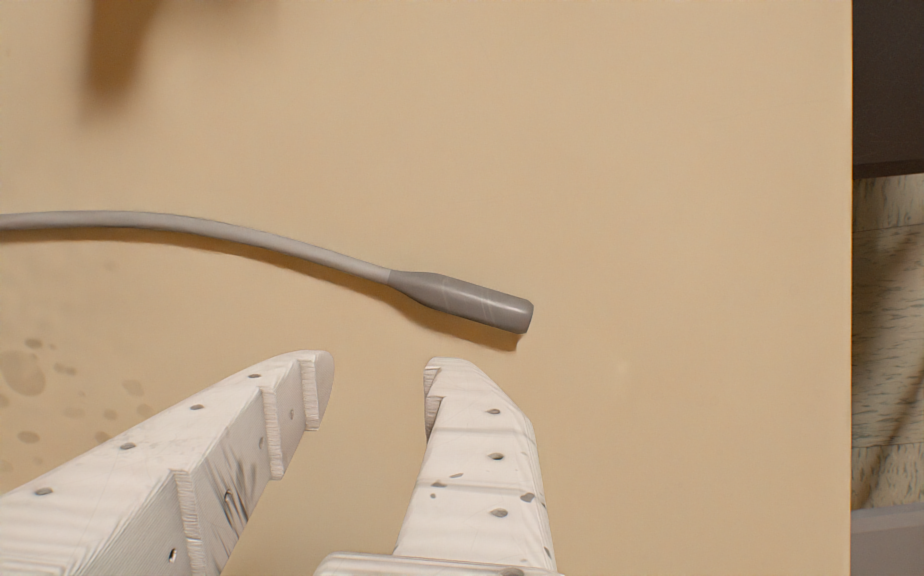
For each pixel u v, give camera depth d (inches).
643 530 8.95
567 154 7.41
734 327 7.87
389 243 8.00
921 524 21.45
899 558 21.95
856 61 17.25
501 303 7.76
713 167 7.29
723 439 8.37
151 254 8.41
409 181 7.72
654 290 7.82
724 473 8.52
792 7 6.70
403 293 7.90
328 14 7.22
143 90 7.72
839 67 6.83
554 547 9.20
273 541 9.73
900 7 16.72
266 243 7.94
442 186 7.69
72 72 7.75
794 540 8.73
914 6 16.68
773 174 7.25
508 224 7.76
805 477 8.41
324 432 9.01
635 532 8.97
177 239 8.30
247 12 7.31
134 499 2.89
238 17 7.33
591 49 7.03
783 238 7.46
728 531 8.80
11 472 9.85
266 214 8.06
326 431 9.00
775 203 7.35
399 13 7.13
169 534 3.09
